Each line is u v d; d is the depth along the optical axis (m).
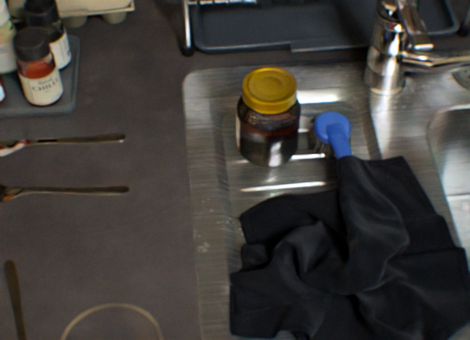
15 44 0.898
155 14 1.074
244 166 0.920
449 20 1.046
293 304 0.788
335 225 0.844
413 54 0.932
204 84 0.990
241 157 0.929
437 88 0.985
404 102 0.970
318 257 0.832
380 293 0.797
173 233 0.856
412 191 0.885
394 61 0.935
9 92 0.985
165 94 0.983
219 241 0.847
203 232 0.854
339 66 1.009
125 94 0.983
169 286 0.815
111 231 0.857
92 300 0.806
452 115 0.974
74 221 0.865
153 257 0.837
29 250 0.843
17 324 0.781
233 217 0.876
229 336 0.778
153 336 0.781
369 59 0.954
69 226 0.861
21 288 0.814
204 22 1.058
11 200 0.883
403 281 0.807
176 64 1.015
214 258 0.834
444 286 0.811
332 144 0.890
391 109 0.963
